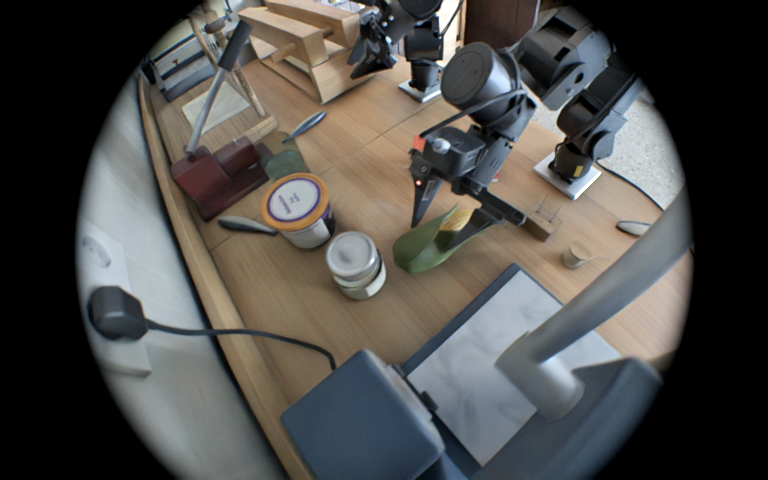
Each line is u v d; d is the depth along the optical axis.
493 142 0.286
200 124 0.416
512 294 0.333
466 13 2.089
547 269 0.378
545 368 0.112
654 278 0.070
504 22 1.896
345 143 0.554
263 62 0.778
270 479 0.238
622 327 0.325
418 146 0.459
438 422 0.283
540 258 0.387
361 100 0.621
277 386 0.342
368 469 0.159
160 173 0.505
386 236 0.437
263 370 0.340
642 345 0.310
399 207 0.461
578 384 0.109
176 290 0.336
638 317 0.327
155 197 0.466
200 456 0.185
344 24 0.510
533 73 0.255
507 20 1.865
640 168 1.482
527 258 0.390
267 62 0.772
